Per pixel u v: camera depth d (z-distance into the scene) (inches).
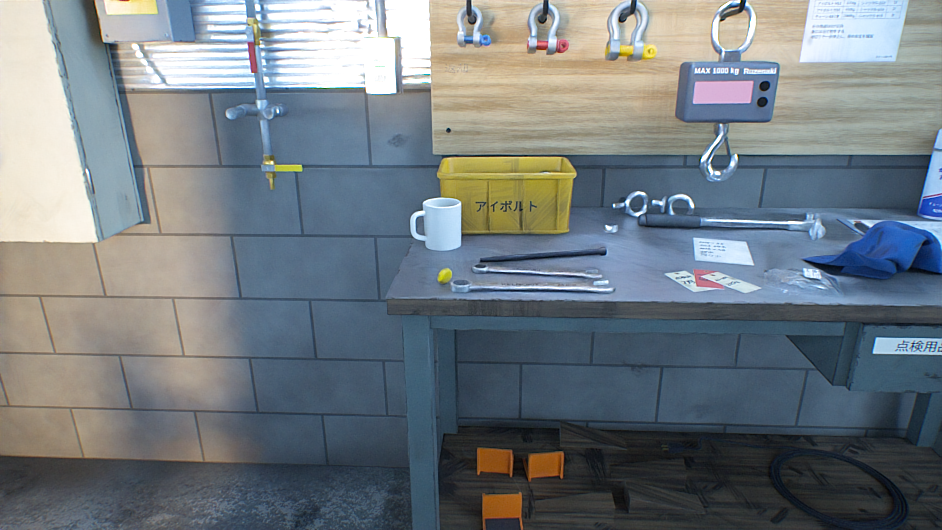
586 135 60.67
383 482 76.15
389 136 64.12
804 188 63.38
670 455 67.82
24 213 60.87
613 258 49.59
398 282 45.23
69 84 57.07
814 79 57.63
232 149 65.62
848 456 66.90
